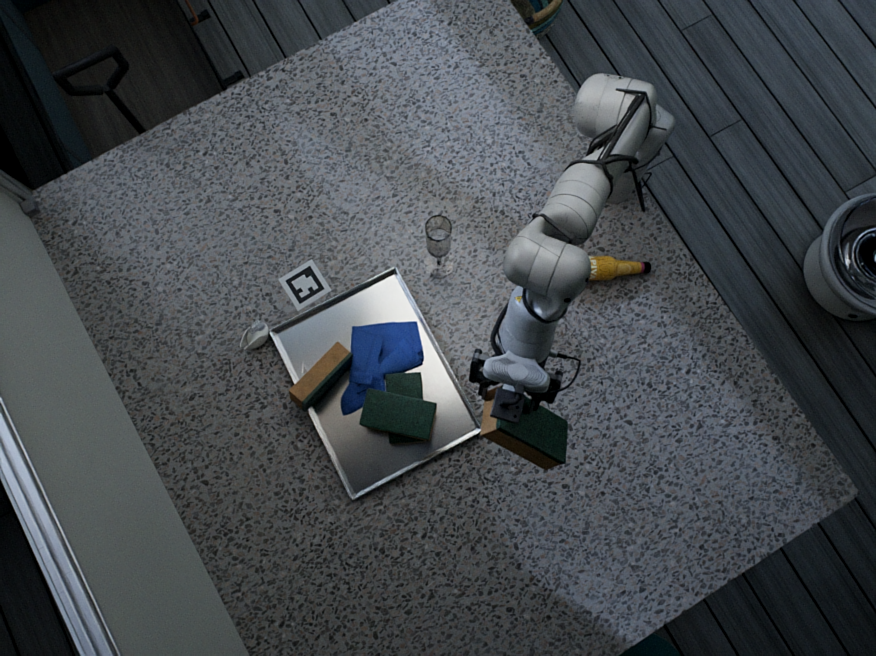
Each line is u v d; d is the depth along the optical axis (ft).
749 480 5.142
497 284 5.471
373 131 5.757
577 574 5.004
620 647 4.898
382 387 5.191
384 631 4.926
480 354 3.581
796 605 7.305
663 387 5.292
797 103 8.552
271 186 5.655
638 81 3.364
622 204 5.612
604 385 5.297
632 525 5.076
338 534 5.069
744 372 5.315
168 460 5.187
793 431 5.218
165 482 5.153
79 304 5.448
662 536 5.059
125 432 5.006
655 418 5.242
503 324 3.286
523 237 2.883
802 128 8.479
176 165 5.698
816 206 8.262
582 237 3.031
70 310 5.316
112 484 4.336
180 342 5.380
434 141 5.736
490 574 5.006
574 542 5.052
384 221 5.587
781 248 8.151
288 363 5.298
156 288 5.474
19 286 4.664
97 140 7.636
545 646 4.901
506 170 5.679
